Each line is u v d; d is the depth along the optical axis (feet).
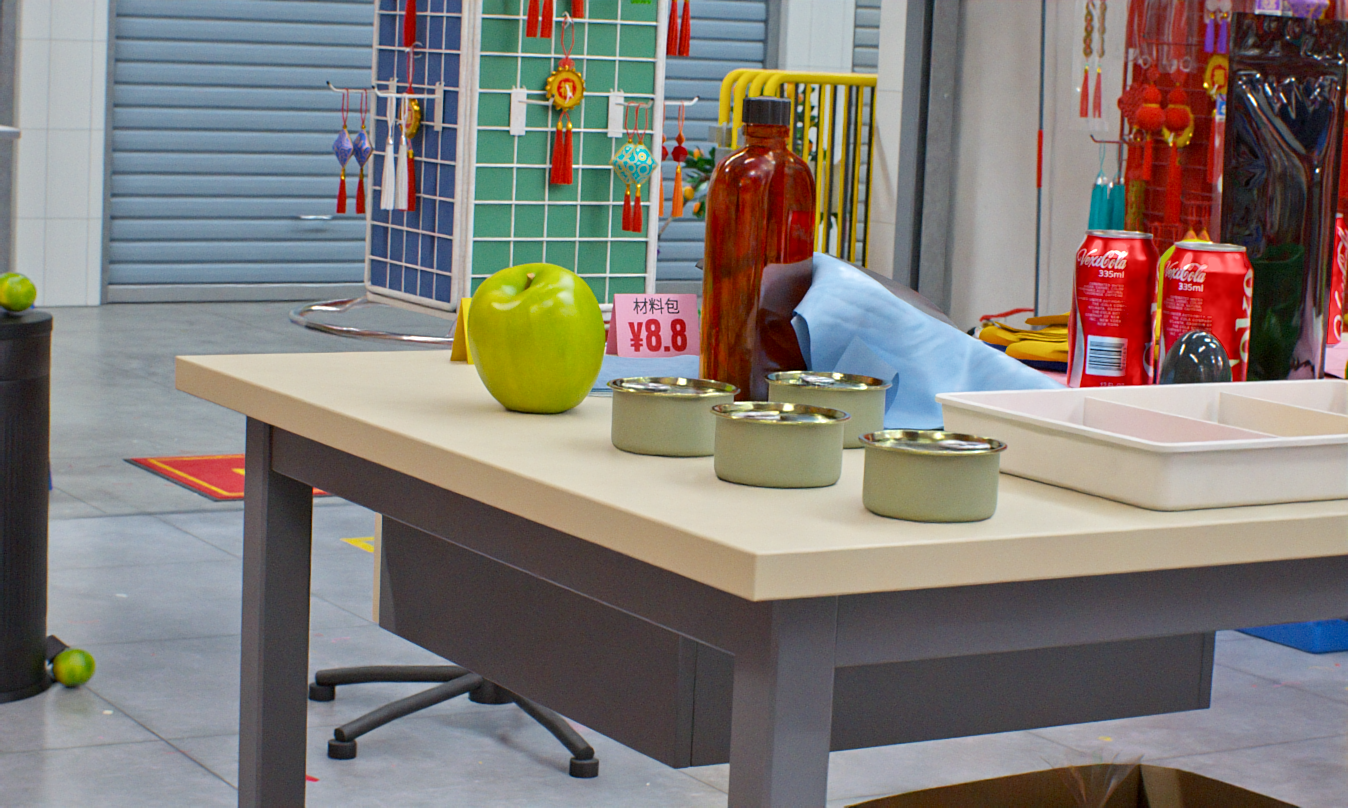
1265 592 5.366
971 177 20.194
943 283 20.531
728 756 5.852
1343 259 8.056
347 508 19.167
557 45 12.563
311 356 6.908
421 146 12.771
